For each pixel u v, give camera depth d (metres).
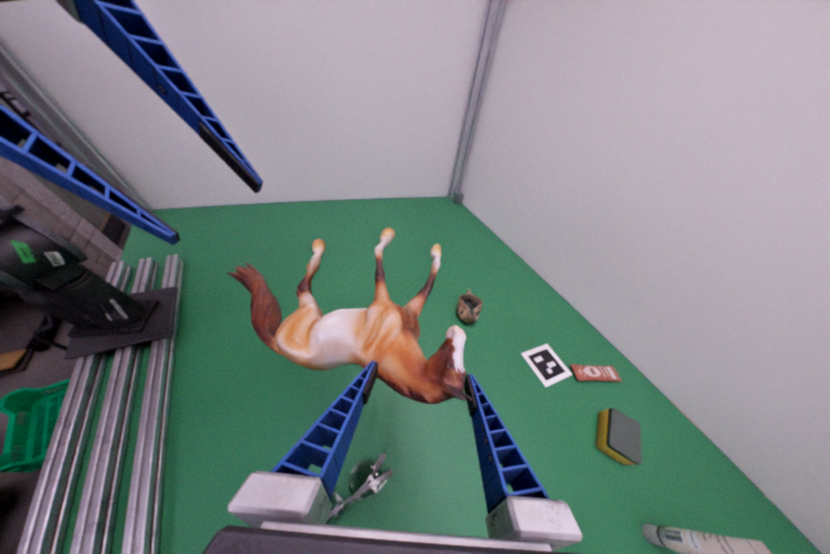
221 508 0.255
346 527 0.061
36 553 0.198
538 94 0.503
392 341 0.141
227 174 0.549
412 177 0.766
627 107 0.384
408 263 0.587
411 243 0.644
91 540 0.210
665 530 0.292
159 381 0.302
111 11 0.078
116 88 0.383
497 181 0.689
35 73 0.335
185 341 0.361
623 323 0.508
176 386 0.320
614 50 0.372
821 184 0.255
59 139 0.379
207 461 0.278
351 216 0.673
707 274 0.368
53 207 1.032
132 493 0.234
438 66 0.559
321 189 0.672
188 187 0.535
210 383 0.331
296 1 0.395
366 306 0.474
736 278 0.341
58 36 0.320
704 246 0.360
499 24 0.518
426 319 0.483
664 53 0.326
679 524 0.333
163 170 0.493
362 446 0.320
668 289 0.419
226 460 0.282
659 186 0.383
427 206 0.804
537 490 0.076
